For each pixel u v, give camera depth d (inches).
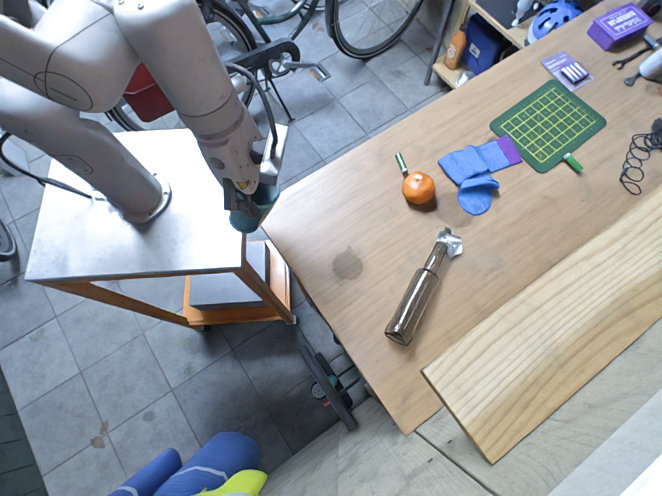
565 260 15.16
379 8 83.92
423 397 23.65
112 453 53.35
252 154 18.17
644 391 10.83
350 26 82.04
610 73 32.77
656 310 14.45
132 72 13.51
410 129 30.68
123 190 24.17
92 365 57.55
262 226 27.67
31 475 50.55
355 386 56.54
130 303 37.34
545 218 27.95
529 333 14.13
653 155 29.88
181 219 27.51
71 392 56.14
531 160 29.53
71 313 60.21
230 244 26.84
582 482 8.76
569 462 10.15
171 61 12.41
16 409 54.74
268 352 58.20
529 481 10.57
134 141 29.84
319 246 27.14
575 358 13.82
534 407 13.25
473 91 32.05
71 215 27.60
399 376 24.07
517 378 13.58
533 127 30.62
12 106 16.36
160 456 35.04
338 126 72.91
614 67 33.01
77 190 27.96
